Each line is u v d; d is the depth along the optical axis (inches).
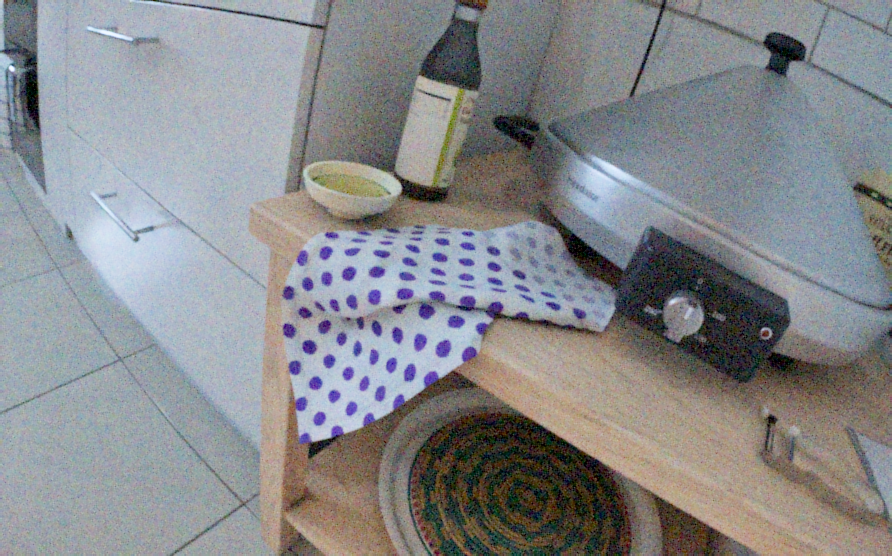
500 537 23.79
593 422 9.78
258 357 22.58
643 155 13.18
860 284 10.26
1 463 23.55
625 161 13.30
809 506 8.08
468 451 29.02
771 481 8.67
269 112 16.82
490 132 29.91
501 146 32.50
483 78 25.67
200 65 18.64
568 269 15.70
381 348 12.55
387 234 14.65
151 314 30.26
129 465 27.52
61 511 22.81
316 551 26.53
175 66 19.89
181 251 24.38
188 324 26.64
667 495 9.12
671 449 9.13
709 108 13.49
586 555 23.47
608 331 12.96
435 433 30.10
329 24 14.96
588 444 10.01
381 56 18.01
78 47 27.36
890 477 9.16
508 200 20.92
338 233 13.76
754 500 8.08
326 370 13.60
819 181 11.47
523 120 22.63
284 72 15.75
